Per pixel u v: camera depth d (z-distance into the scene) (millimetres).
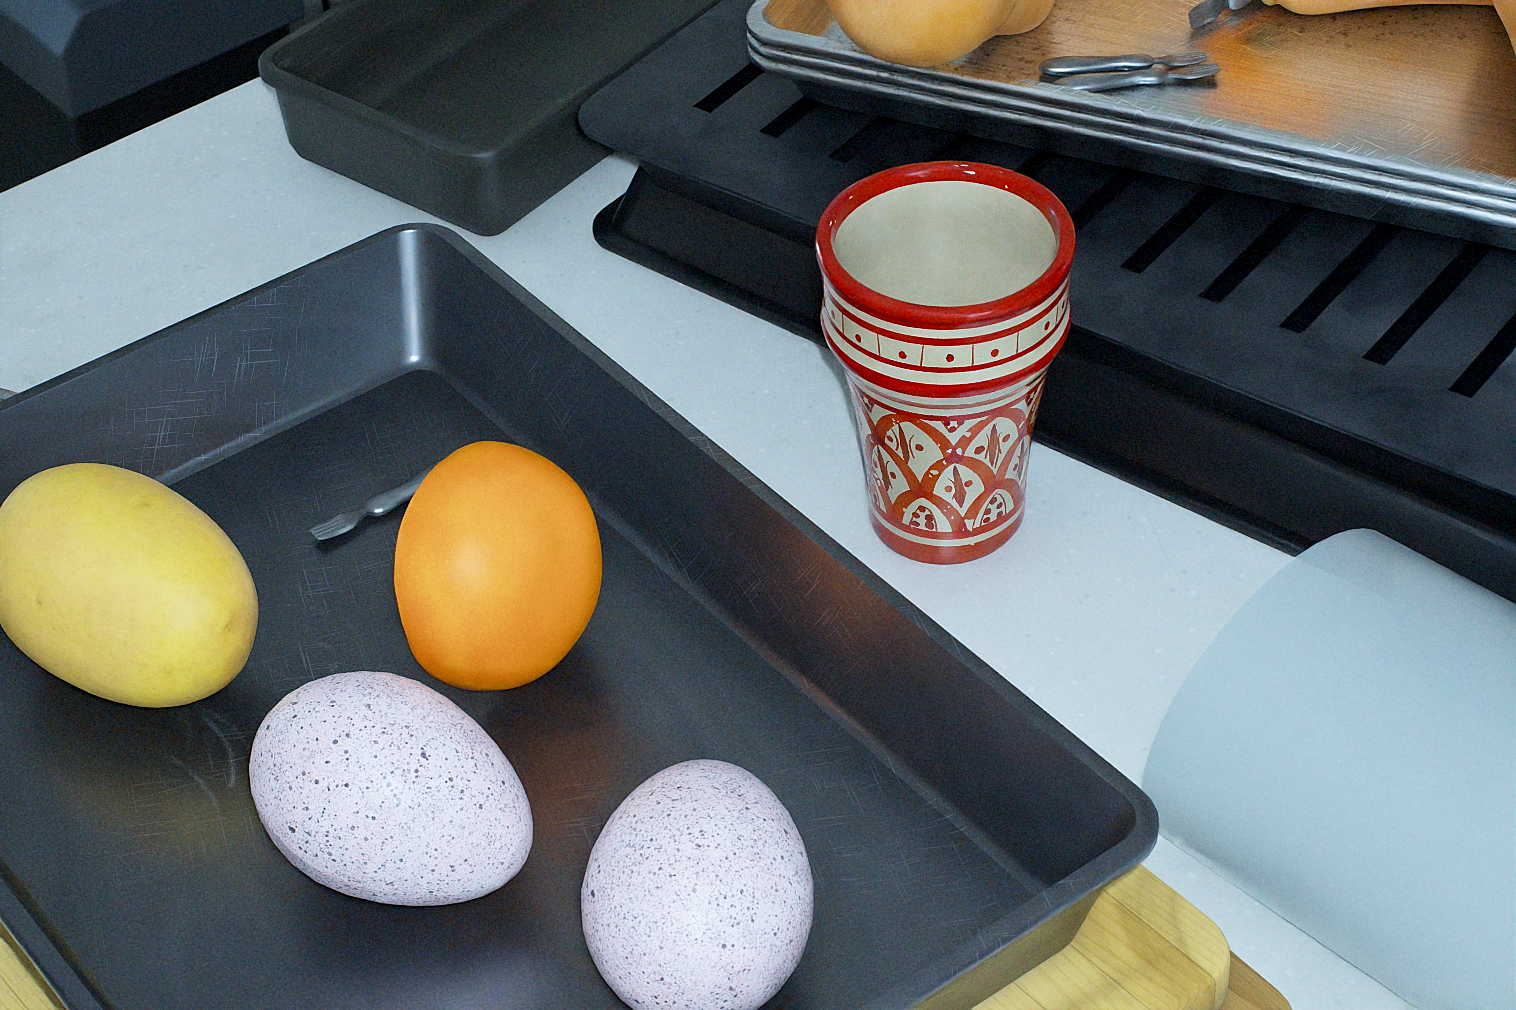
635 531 903
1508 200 942
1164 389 978
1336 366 932
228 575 826
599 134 1052
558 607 825
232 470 937
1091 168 1022
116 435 920
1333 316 952
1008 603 946
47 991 778
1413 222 977
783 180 1025
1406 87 1027
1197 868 856
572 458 923
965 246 945
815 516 983
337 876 766
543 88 1185
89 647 822
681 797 738
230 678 834
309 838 761
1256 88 1031
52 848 815
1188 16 1059
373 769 756
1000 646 931
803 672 851
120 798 828
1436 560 930
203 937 788
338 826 756
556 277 1093
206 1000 771
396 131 1093
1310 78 1034
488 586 809
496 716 847
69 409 908
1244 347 941
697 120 1056
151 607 815
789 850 738
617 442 900
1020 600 947
